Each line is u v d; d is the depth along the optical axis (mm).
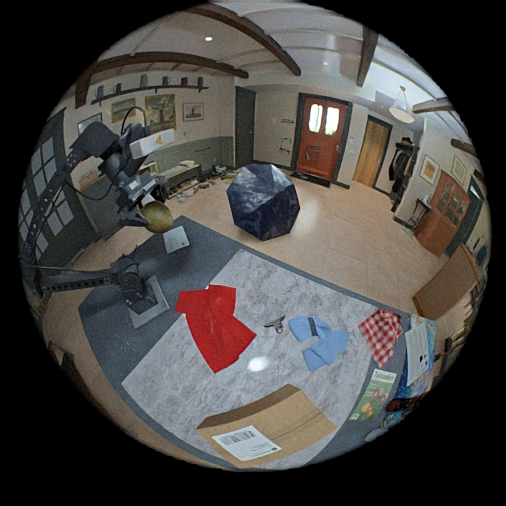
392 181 3323
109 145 137
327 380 241
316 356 306
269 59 1295
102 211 1400
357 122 2225
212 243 645
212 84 2147
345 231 1998
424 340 195
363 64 500
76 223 1140
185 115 2167
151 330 332
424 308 761
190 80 1675
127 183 199
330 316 405
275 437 75
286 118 3095
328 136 2989
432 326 218
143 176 229
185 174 2612
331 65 1025
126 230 1814
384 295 1159
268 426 106
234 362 300
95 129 93
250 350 333
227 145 3384
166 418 105
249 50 985
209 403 192
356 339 327
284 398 166
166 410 132
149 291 378
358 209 2586
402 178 2500
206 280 503
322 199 2738
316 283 507
